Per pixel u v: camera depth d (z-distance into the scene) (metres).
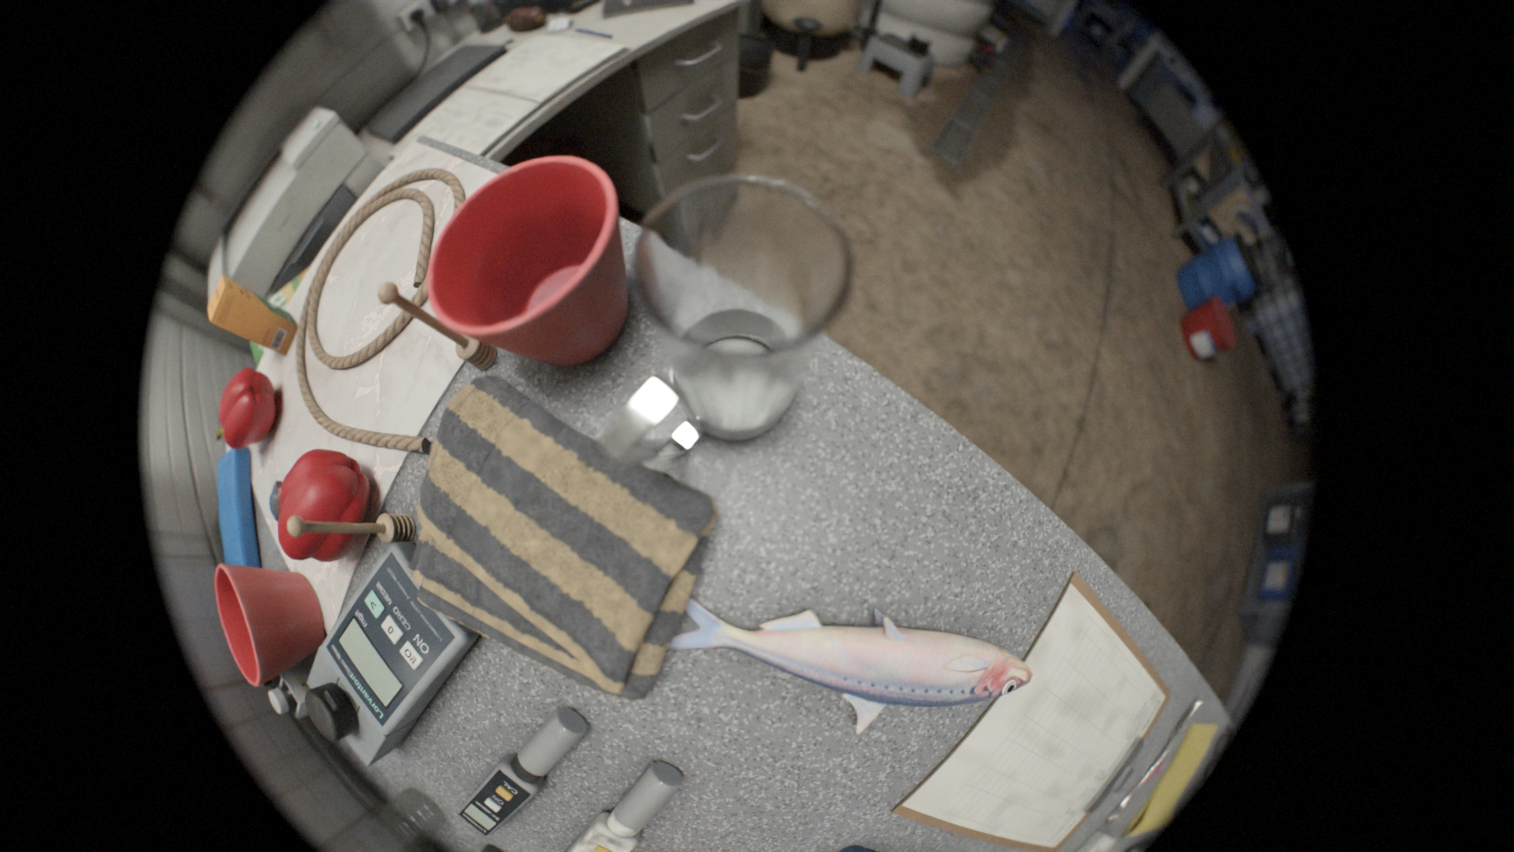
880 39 1.267
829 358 0.254
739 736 0.212
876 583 0.230
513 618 0.199
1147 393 1.191
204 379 0.314
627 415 0.142
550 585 0.198
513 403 0.222
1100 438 1.155
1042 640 0.215
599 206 0.192
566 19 0.530
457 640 0.195
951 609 0.226
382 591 0.194
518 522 0.204
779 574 0.231
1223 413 1.181
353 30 0.288
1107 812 0.167
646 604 0.186
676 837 0.194
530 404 0.223
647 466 0.220
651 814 0.199
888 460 0.243
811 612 0.218
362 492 0.210
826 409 0.248
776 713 0.215
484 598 0.200
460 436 0.212
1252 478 1.104
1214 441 1.152
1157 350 1.231
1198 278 1.115
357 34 0.308
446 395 0.250
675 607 0.198
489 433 0.212
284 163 0.315
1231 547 1.036
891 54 1.286
